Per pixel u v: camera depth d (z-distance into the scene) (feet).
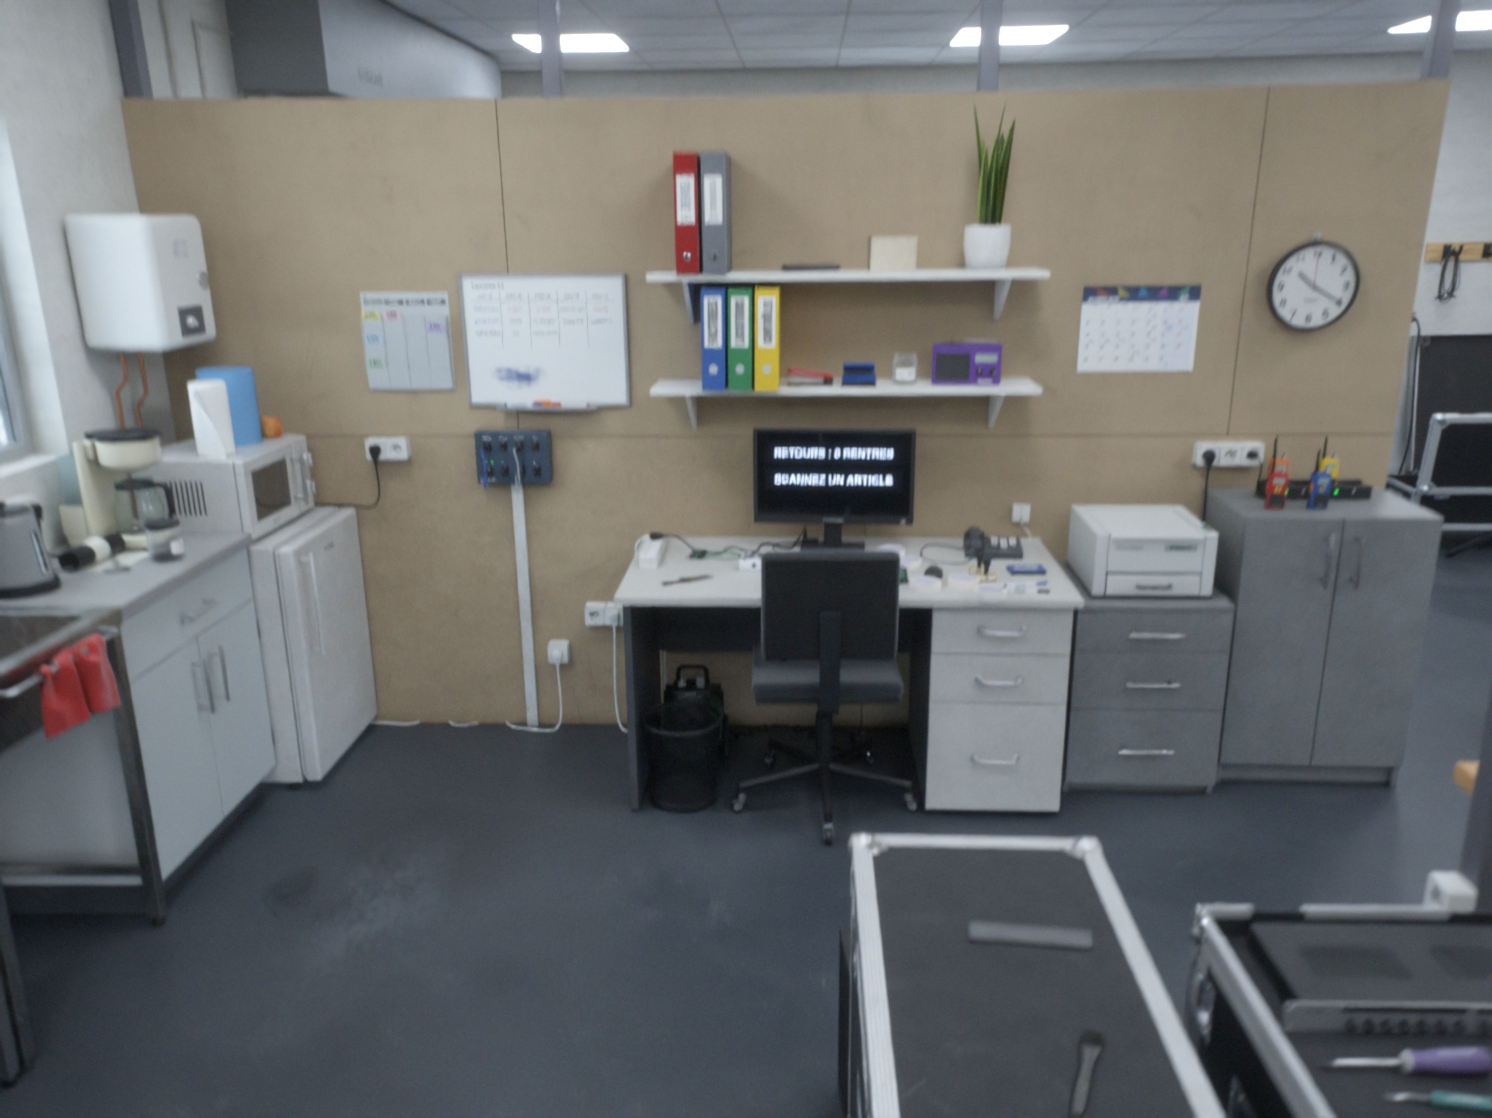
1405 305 12.799
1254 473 13.384
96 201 12.347
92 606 9.866
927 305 13.007
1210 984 6.468
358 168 12.862
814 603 11.135
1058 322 12.999
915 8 18.372
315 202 12.985
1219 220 12.628
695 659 14.333
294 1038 9.155
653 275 12.243
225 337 13.456
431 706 14.667
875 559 10.973
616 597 11.676
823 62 24.838
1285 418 13.194
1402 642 12.406
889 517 13.001
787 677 11.795
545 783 13.135
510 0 17.433
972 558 12.714
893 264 12.459
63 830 10.532
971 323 13.042
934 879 6.543
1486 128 25.538
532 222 12.940
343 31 15.782
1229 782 13.052
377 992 9.667
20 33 11.228
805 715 14.482
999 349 12.486
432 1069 8.798
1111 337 13.007
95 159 12.338
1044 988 5.633
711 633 13.836
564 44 21.926
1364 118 12.291
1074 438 13.357
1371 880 11.171
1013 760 12.003
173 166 12.947
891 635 11.245
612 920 10.588
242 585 12.114
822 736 12.459
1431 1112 5.176
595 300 13.118
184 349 13.517
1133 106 12.344
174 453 12.404
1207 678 12.338
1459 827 12.117
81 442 11.305
